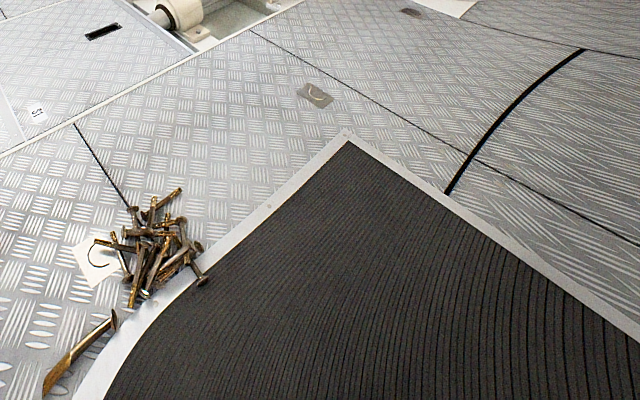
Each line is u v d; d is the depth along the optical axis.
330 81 0.963
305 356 0.493
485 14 1.218
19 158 0.783
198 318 0.513
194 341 0.496
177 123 0.856
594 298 0.605
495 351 0.537
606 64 1.014
